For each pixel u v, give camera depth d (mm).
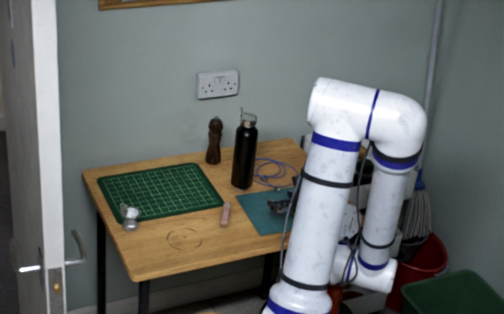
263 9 2692
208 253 2385
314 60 2896
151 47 2591
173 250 2382
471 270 3166
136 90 2652
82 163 2715
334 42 2890
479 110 3045
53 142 1647
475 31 3000
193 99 2766
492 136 3001
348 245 2224
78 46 2483
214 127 2719
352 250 2193
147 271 2292
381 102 1814
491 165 3030
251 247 2427
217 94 2755
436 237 3366
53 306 1879
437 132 3300
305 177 1896
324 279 1929
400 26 2979
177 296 3220
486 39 2952
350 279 2235
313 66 2908
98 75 2565
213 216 2542
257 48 2765
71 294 3000
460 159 3191
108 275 3027
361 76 3029
